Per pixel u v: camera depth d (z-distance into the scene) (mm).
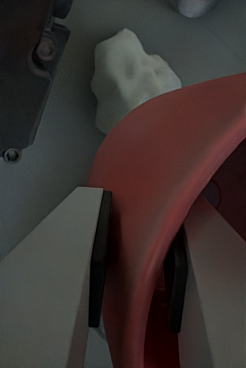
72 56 350
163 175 97
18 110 220
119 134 156
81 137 381
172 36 362
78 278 74
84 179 398
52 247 84
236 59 383
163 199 91
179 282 87
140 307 90
